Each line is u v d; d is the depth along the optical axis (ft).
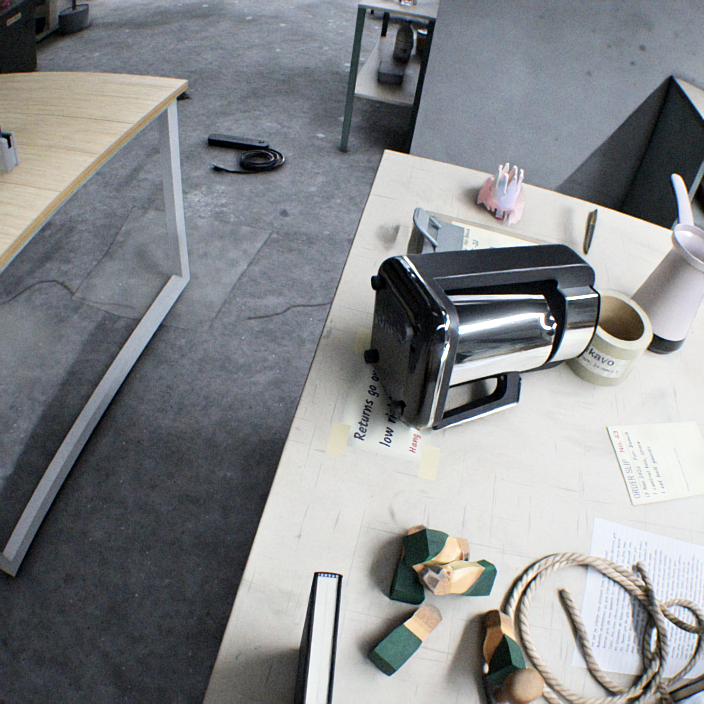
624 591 1.713
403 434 2.039
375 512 1.843
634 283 2.732
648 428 2.152
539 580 1.704
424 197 2.961
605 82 6.527
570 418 2.154
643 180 7.064
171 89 4.579
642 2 5.382
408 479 1.930
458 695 1.482
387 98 7.942
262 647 1.533
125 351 5.676
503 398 2.056
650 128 6.803
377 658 1.484
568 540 1.829
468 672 1.530
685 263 2.114
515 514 1.879
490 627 1.555
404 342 1.793
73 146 3.916
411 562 1.607
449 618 1.637
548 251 2.012
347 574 1.703
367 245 2.663
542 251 2.008
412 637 1.514
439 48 6.826
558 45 6.341
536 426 2.116
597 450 2.071
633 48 5.993
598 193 7.838
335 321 2.344
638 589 1.688
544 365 2.234
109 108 4.321
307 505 1.836
